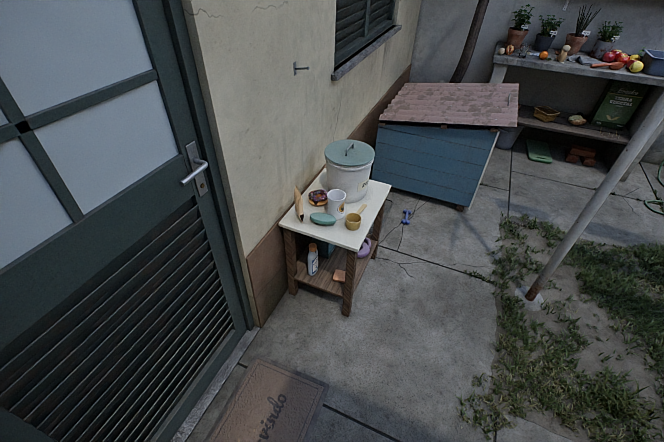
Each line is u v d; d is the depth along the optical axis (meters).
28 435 0.799
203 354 1.459
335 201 1.526
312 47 1.445
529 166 3.060
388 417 1.474
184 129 0.976
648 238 2.377
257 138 1.253
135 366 1.096
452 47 3.247
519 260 2.189
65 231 0.743
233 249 1.376
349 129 2.234
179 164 0.996
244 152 1.201
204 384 1.508
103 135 0.774
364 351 1.699
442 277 2.069
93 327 0.905
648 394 1.573
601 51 2.680
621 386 1.597
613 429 1.458
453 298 1.954
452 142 2.244
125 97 0.797
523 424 1.466
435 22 3.181
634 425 1.472
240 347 1.694
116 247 0.876
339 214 1.586
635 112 2.867
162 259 1.064
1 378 0.715
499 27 3.005
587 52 2.862
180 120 0.953
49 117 0.655
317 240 1.870
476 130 2.134
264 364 1.627
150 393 1.206
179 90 0.920
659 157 3.098
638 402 1.500
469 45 2.720
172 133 0.957
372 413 1.485
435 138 2.274
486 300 1.949
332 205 1.552
